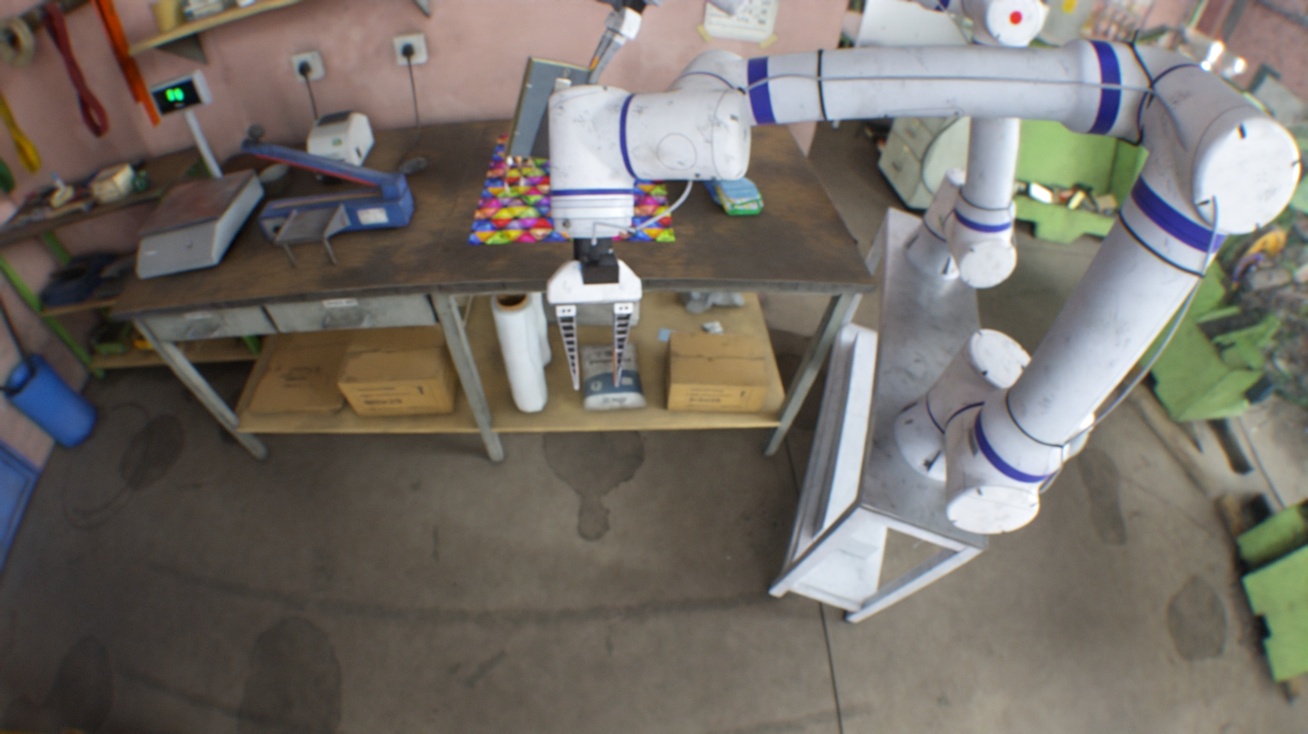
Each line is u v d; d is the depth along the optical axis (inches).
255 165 53.11
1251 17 122.17
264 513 61.61
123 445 65.50
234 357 72.65
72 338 65.31
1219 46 61.19
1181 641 51.18
